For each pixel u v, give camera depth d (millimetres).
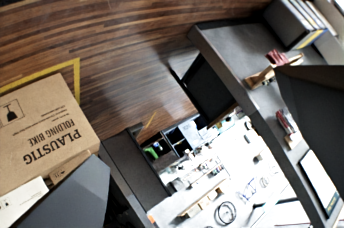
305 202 1790
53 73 1348
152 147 5819
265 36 2234
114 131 3356
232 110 2066
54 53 1186
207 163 6321
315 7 2519
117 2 1103
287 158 1748
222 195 6316
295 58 1852
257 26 2244
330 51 2558
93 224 72
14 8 749
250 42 2057
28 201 1131
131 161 3489
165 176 5836
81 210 69
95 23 1166
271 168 7281
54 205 61
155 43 1768
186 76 2345
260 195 6852
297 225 4362
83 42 1260
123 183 3067
